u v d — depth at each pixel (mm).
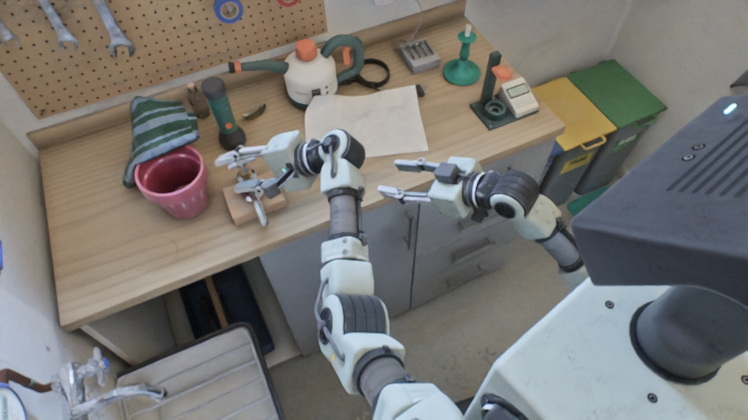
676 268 289
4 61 1067
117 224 1140
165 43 1191
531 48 1836
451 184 904
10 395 592
